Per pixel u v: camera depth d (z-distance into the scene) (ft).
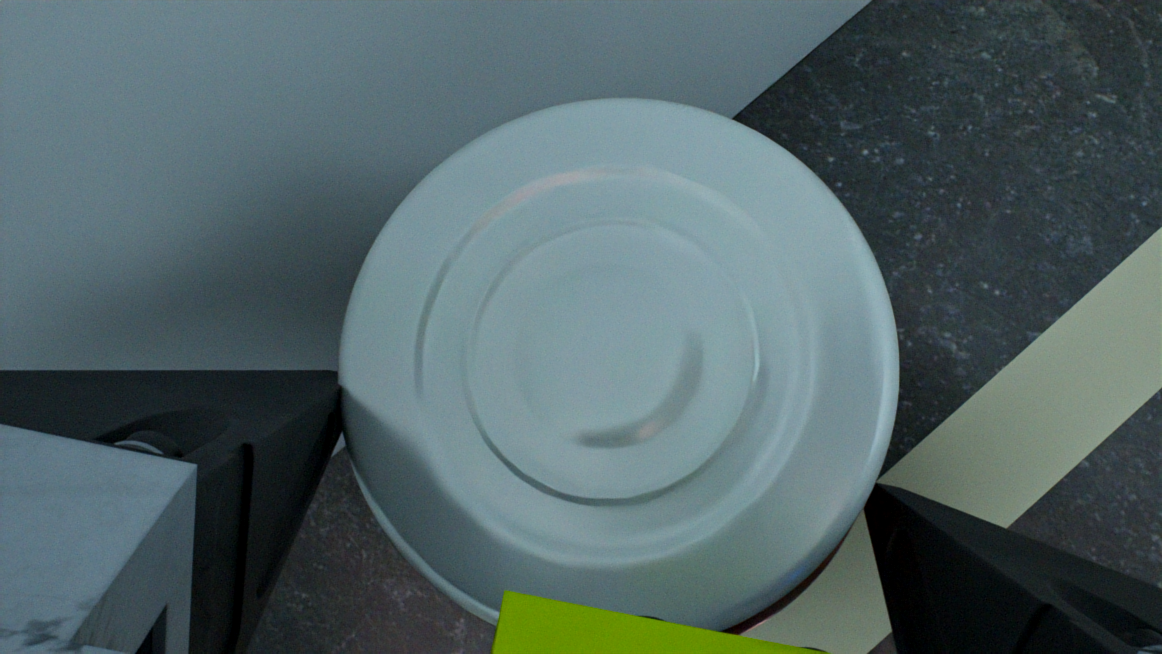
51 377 0.328
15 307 0.500
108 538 0.219
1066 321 0.938
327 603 0.963
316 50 0.506
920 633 0.400
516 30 0.620
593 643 0.170
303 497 0.406
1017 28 1.013
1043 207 0.967
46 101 0.414
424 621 0.947
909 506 0.432
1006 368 0.935
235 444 0.294
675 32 0.777
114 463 0.243
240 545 0.319
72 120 0.432
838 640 0.897
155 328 0.602
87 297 0.534
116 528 0.222
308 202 0.610
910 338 0.953
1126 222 0.954
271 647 0.959
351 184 0.628
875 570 0.907
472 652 0.935
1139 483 0.897
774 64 0.987
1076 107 0.986
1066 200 0.966
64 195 0.464
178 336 0.627
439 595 0.951
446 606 0.948
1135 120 0.976
